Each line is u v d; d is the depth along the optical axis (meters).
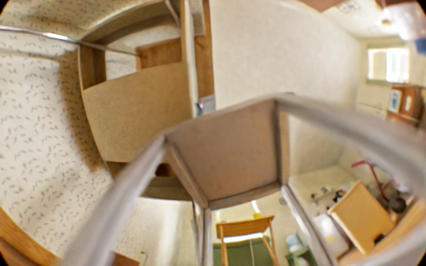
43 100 0.188
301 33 1.551
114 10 0.290
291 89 2.035
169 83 0.364
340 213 0.555
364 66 1.464
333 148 2.646
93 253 0.054
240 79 1.986
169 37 0.374
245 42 1.717
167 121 0.415
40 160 0.174
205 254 0.281
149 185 0.670
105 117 0.398
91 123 0.404
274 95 0.298
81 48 0.272
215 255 0.787
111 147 0.455
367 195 0.411
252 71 1.926
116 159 0.481
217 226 0.785
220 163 0.420
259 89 2.053
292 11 1.363
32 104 0.137
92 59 0.357
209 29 0.368
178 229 1.694
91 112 0.384
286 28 1.546
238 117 0.318
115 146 0.452
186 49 0.323
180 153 0.402
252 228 0.835
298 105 0.202
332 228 1.012
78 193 0.341
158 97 0.380
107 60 0.382
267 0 1.308
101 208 0.099
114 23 0.271
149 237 0.861
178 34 0.371
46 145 0.211
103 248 0.066
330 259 0.121
